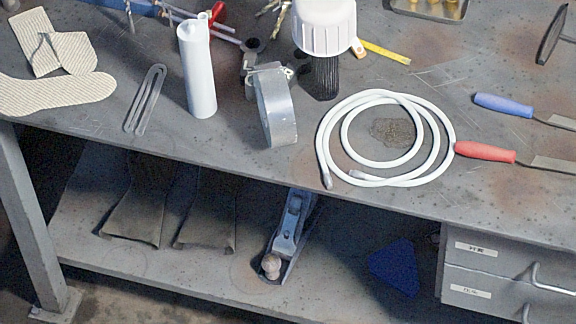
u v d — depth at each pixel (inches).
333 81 98.08
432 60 101.67
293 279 121.89
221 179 126.58
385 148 97.57
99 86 101.11
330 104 99.80
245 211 125.86
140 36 103.75
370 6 104.63
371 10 104.42
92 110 100.17
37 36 103.85
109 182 128.03
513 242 97.18
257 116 99.42
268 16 104.41
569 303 101.51
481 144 96.26
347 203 125.98
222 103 100.15
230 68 101.85
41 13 105.06
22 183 112.44
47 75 102.03
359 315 119.76
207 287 121.72
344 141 97.51
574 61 101.21
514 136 97.78
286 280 121.85
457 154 97.11
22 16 104.96
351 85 100.66
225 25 104.07
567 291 96.93
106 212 126.26
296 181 96.31
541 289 97.47
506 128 98.18
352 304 120.36
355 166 96.83
